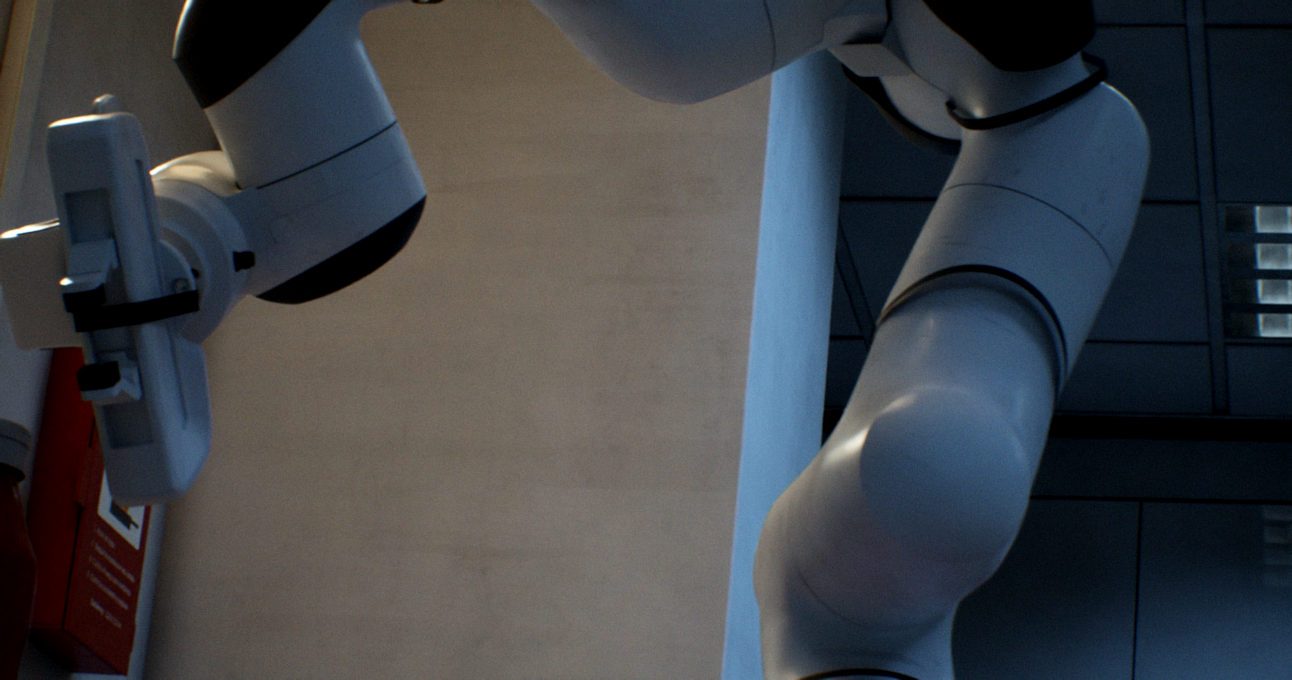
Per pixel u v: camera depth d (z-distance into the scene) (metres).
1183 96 4.496
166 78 3.423
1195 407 5.678
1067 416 6.132
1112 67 4.432
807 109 3.716
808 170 3.730
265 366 3.484
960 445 1.617
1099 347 5.446
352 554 3.384
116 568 3.139
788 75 3.582
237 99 1.732
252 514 3.423
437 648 3.327
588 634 3.301
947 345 1.703
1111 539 5.732
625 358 3.405
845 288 5.311
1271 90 4.446
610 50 1.807
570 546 3.340
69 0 3.149
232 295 1.706
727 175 3.460
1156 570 5.695
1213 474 5.748
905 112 1.895
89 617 3.069
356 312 3.486
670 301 3.419
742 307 3.400
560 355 3.421
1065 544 5.746
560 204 3.486
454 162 3.530
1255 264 5.073
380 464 3.415
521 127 3.530
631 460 3.362
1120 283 5.168
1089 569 5.720
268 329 3.500
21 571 1.591
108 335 1.615
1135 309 5.268
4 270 1.711
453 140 3.540
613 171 3.488
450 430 3.414
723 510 3.322
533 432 3.395
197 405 1.676
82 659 3.125
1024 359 1.718
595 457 3.371
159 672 3.378
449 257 3.489
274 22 1.718
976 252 1.746
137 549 3.194
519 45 3.568
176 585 3.410
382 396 3.444
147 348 1.609
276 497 3.425
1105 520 5.747
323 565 3.386
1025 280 1.731
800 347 3.693
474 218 3.500
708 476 3.338
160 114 3.408
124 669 3.162
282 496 3.424
